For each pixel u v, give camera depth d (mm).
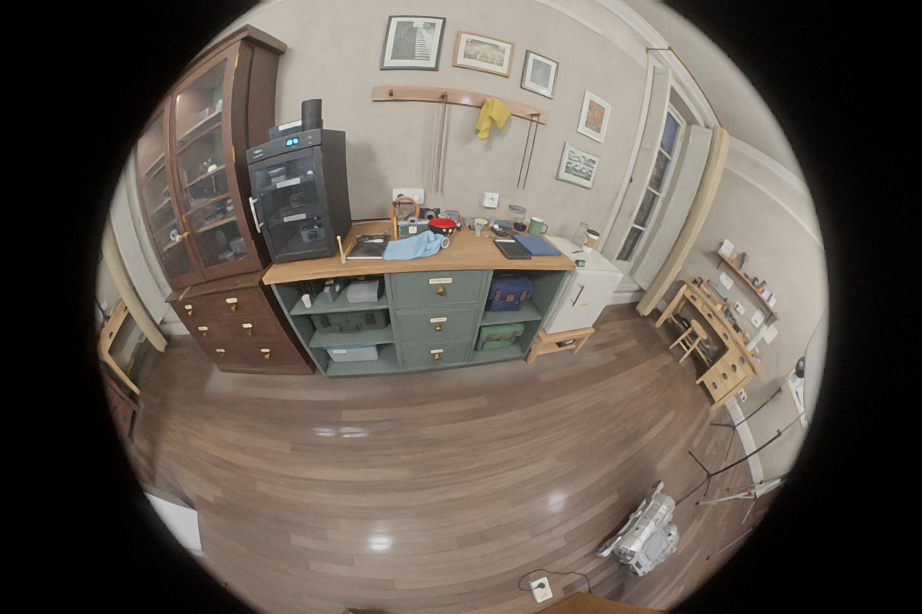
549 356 1603
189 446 425
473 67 604
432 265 789
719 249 1308
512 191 1165
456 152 947
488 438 1100
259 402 949
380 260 765
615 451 1013
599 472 917
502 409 1247
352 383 1238
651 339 1893
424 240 830
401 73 581
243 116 302
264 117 433
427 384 1323
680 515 477
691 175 1092
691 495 562
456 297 954
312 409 1043
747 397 806
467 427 1141
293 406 1017
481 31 443
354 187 946
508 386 1376
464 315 1047
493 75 654
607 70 563
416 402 1220
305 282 817
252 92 264
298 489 663
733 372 938
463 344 1212
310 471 767
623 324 2025
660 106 609
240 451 658
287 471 714
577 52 504
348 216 889
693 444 908
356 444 960
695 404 1217
